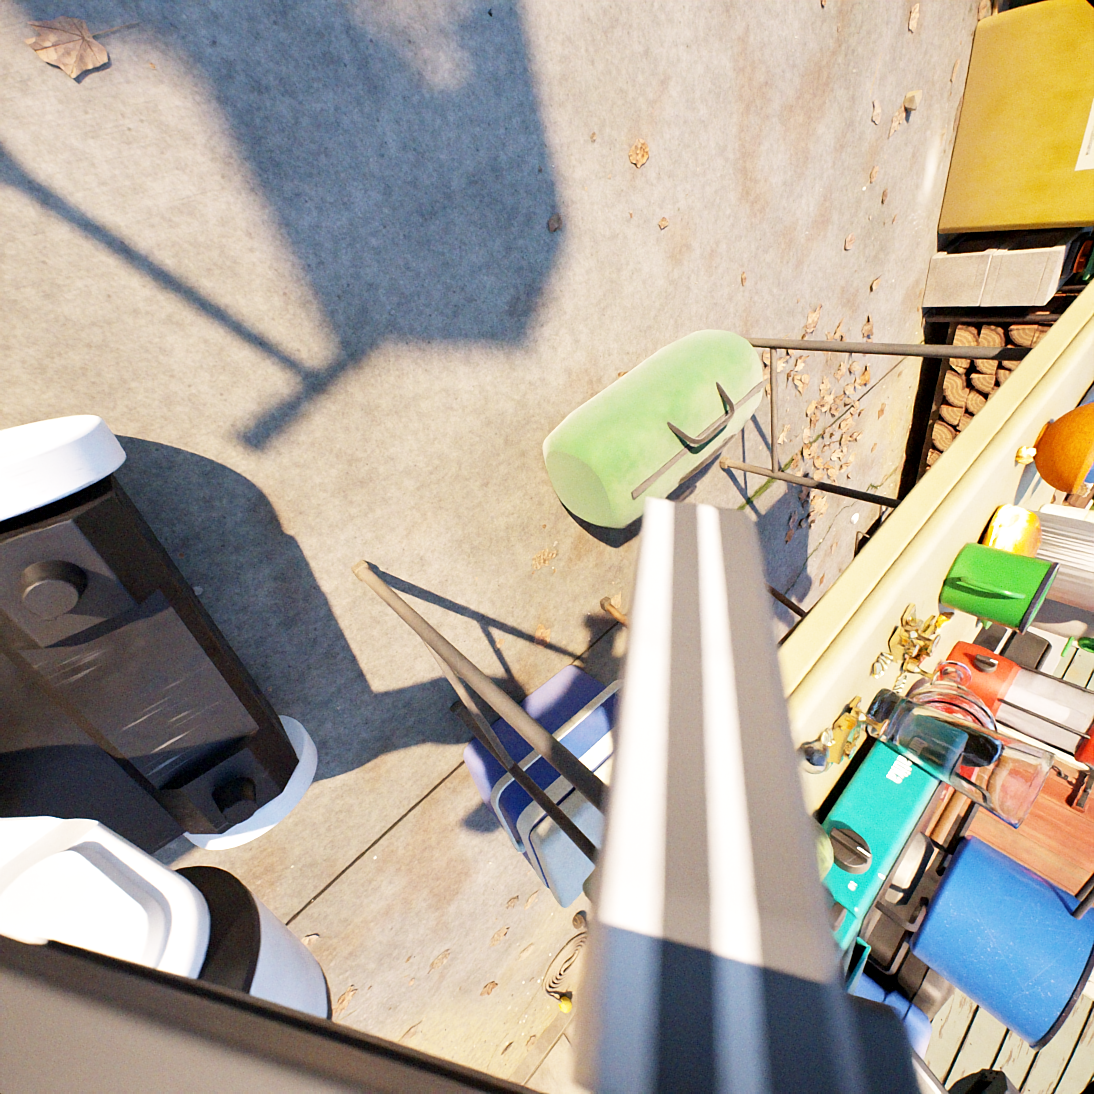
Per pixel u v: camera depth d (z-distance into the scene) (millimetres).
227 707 645
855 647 449
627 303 1105
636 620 55
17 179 526
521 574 1174
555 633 1323
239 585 791
